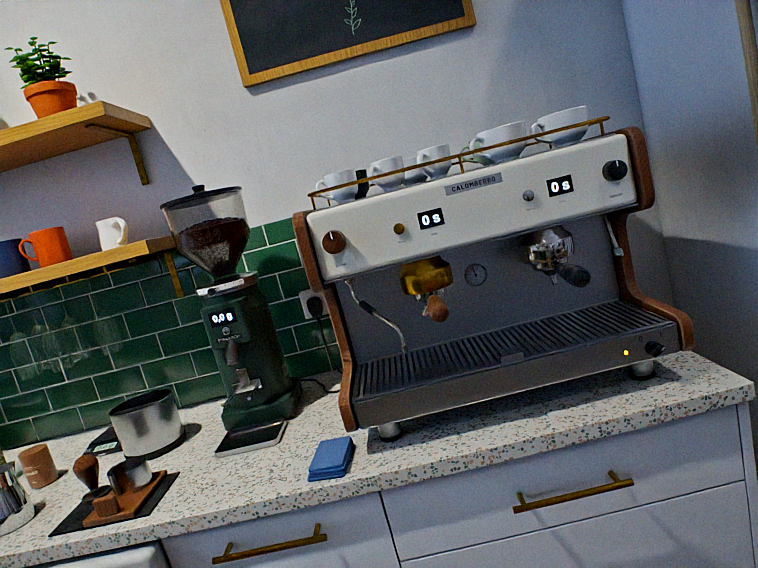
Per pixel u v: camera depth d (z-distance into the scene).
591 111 1.344
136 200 1.393
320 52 1.305
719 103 1.035
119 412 1.195
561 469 0.865
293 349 1.449
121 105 1.351
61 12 1.313
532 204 0.891
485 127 1.354
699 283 1.275
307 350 1.451
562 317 1.043
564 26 1.310
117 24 1.317
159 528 0.868
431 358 1.091
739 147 1.011
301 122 1.356
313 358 1.453
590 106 1.342
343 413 0.889
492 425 0.911
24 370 1.467
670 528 0.883
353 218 0.898
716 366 0.903
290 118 1.354
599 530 0.884
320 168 1.375
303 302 1.378
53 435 1.499
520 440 0.837
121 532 0.870
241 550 0.896
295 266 1.410
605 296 1.071
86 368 1.464
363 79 1.336
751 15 0.856
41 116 1.195
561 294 1.071
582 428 0.832
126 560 0.860
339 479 0.863
